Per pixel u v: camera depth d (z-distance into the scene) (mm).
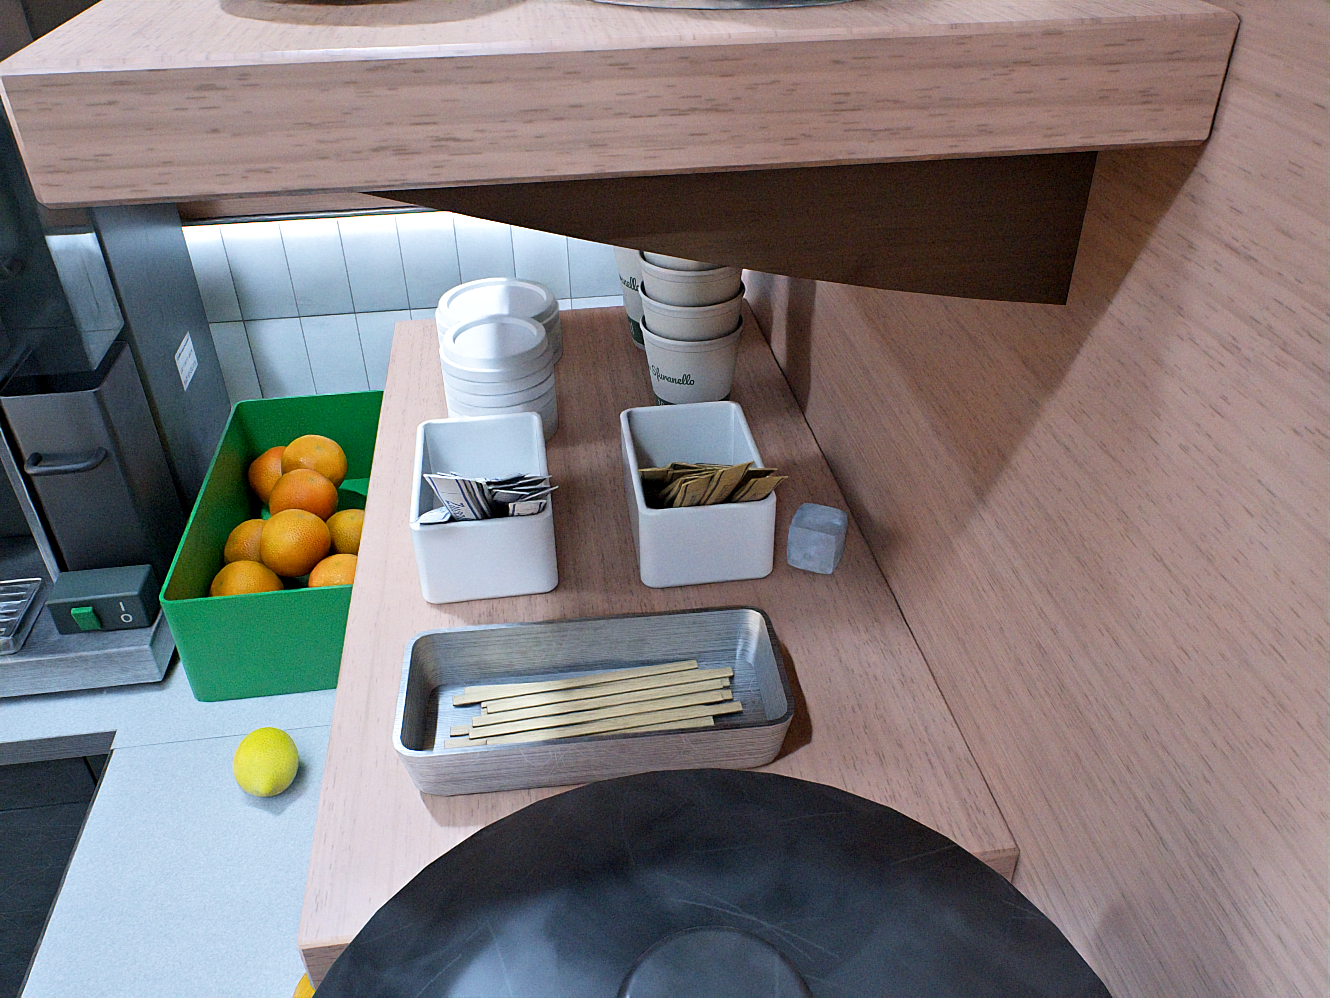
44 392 1102
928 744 458
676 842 266
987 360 404
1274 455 250
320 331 1503
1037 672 385
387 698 484
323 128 231
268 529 1156
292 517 1161
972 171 312
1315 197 230
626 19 247
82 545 1104
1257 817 268
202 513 1160
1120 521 320
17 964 1259
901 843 272
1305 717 247
